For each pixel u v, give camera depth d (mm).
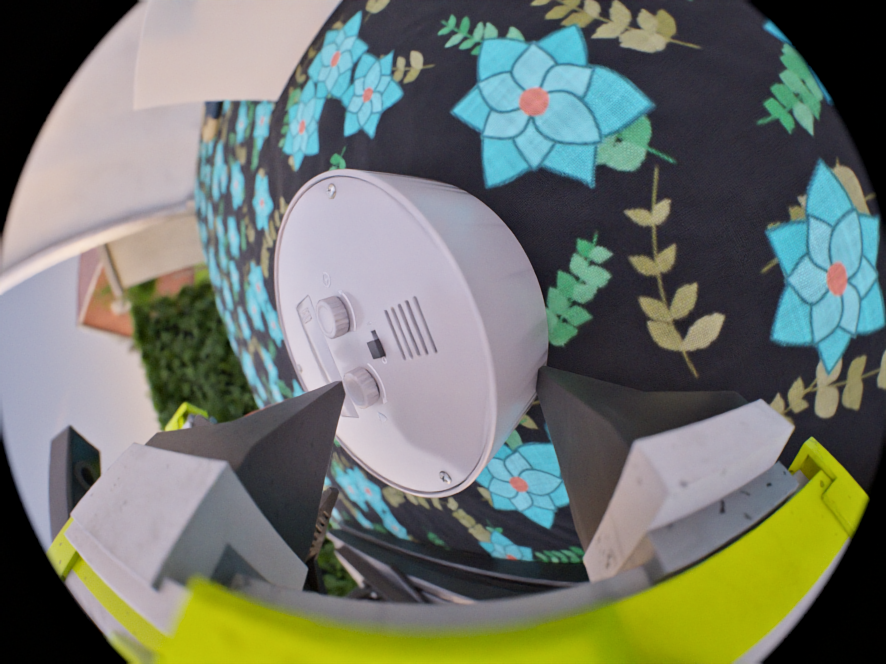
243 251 298
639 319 77
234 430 55
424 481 106
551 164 78
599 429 50
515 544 151
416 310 78
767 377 52
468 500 164
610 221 74
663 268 68
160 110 290
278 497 52
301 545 55
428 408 88
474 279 66
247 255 290
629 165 64
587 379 75
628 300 78
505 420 78
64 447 52
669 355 74
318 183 88
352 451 143
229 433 54
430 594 184
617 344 84
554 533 128
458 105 88
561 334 96
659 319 73
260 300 296
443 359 77
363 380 99
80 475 54
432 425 90
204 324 1617
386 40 91
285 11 83
